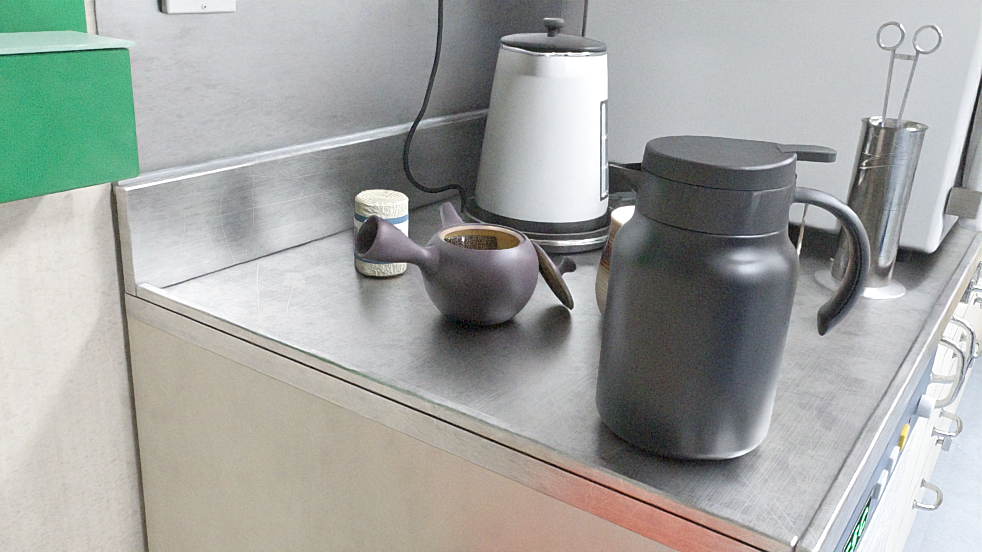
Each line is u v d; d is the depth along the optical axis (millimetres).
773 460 588
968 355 1218
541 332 764
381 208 841
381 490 666
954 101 909
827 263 988
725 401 552
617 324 573
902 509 1496
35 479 775
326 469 697
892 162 853
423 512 646
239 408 742
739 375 548
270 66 878
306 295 813
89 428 808
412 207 1094
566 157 946
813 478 570
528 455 577
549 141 939
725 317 531
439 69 1106
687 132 1078
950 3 888
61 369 770
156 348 789
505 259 736
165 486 842
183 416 793
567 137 941
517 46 945
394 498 661
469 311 746
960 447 2421
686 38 1049
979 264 1182
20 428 751
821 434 625
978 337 2512
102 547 854
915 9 907
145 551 901
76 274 759
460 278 733
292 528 744
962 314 1569
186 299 758
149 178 783
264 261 891
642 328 554
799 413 652
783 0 976
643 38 1079
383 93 1028
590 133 953
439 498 633
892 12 919
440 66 1106
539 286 869
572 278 896
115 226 780
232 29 829
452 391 654
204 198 823
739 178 515
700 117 1064
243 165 853
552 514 577
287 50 891
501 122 960
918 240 963
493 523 609
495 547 614
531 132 938
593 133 956
